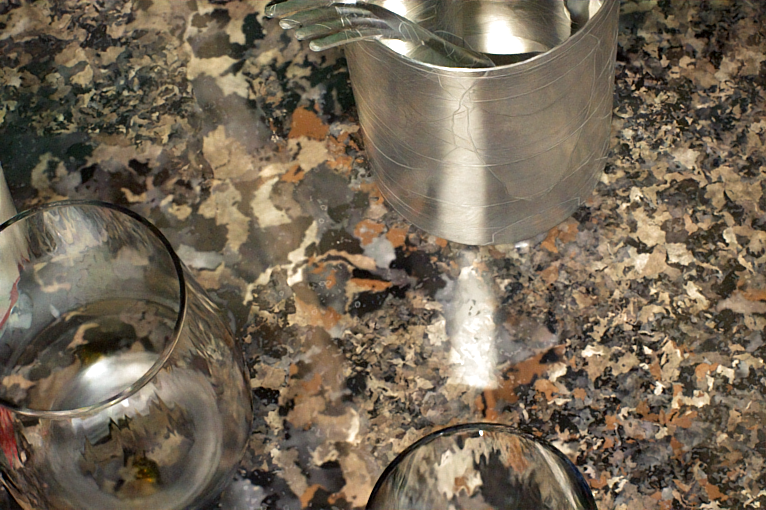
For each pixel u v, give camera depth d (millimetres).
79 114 767
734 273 715
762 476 680
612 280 718
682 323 708
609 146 736
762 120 743
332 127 756
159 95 768
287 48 773
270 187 746
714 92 750
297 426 702
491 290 720
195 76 771
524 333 711
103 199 749
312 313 721
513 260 725
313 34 598
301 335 718
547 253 725
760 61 754
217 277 731
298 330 719
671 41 761
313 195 743
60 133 764
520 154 670
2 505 697
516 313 715
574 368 704
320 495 690
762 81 750
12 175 757
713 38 760
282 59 771
